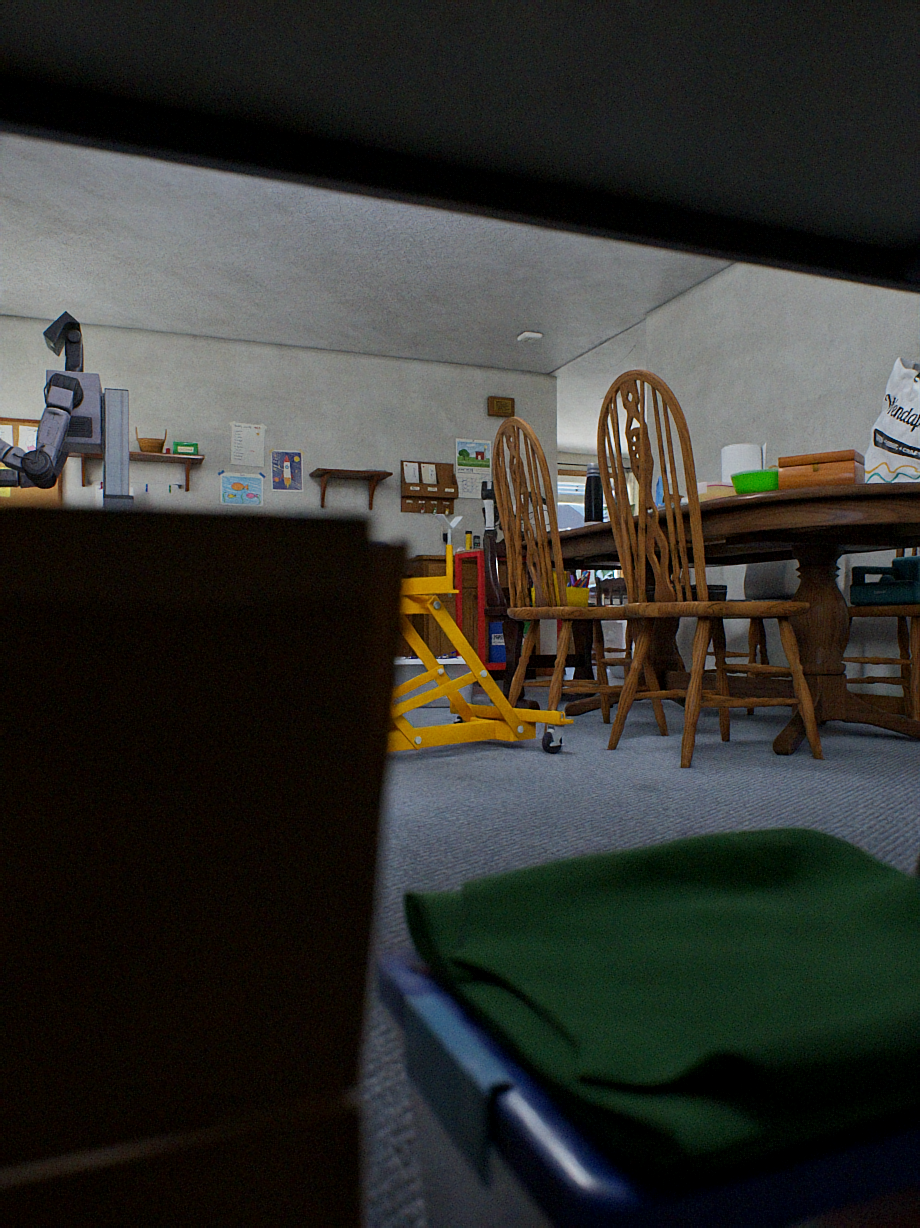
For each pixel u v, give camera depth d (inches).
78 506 8.31
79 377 138.27
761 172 24.52
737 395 188.43
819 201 26.23
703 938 21.13
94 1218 8.91
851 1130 14.43
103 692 8.54
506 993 19.35
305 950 9.52
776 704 101.16
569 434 350.56
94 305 210.78
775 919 22.07
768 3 17.83
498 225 170.11
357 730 9.51
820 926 21.77
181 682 8.80
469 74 20.06
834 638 113.87
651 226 26.17
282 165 22.20
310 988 9.58
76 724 8.48
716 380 194.80
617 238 26.24
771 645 179.19
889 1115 14.86
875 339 155.03
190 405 232.50
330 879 9.55
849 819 70.60
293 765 9.29
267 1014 9.43
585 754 106.89
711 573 196.61
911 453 100.39
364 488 249.51
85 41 18.84
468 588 244.22
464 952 20.78
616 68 19.88
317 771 9.39
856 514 95.30
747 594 165.59
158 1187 9.13
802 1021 16.62
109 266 188.09
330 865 9.54
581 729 132.35
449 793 82.73
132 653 8.60
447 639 241.05
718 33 18.73
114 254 182.06
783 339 175.77
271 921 9.35
